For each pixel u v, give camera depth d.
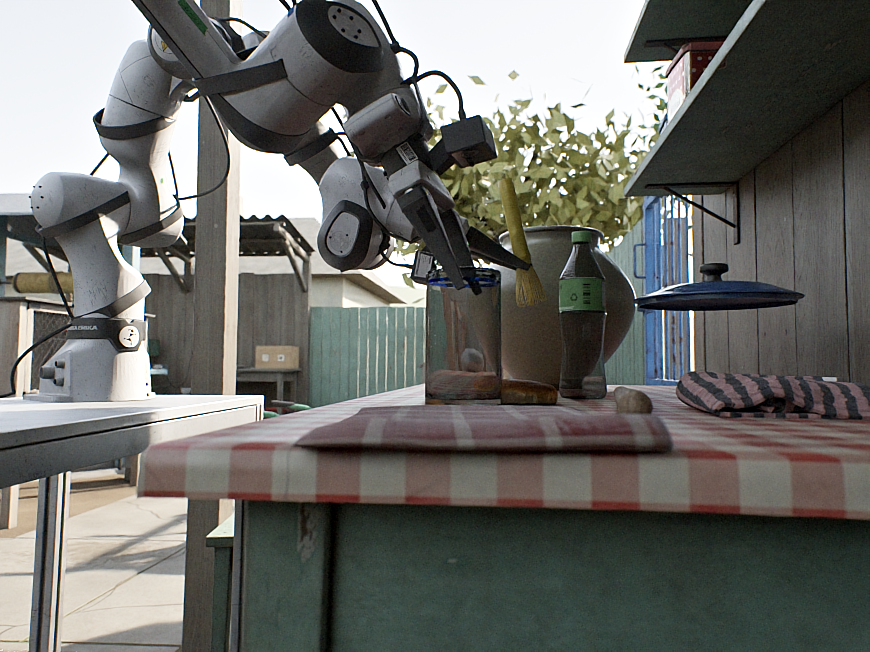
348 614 0.434
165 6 0.692
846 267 1.029
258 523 0.433
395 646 0.429
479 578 0.427
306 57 0.683
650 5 1.373
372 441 0.358
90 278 1.160
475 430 0.370
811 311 1.135
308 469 0.379
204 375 1.849
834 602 0.406
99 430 0.797
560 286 0.999
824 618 0.406
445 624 0.427
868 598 0.404
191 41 0.711
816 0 0.759
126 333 1.174
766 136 1.193
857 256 0.993
